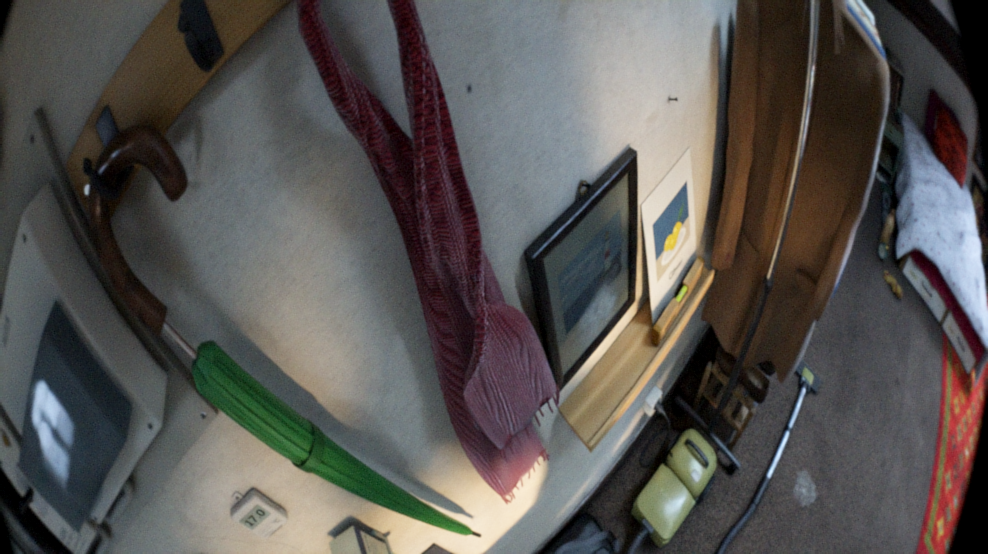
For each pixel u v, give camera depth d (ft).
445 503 2.219
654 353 2.496
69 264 0.402
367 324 1.329
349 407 1.432
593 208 1.736
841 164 1.414
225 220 0.866
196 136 0.718
